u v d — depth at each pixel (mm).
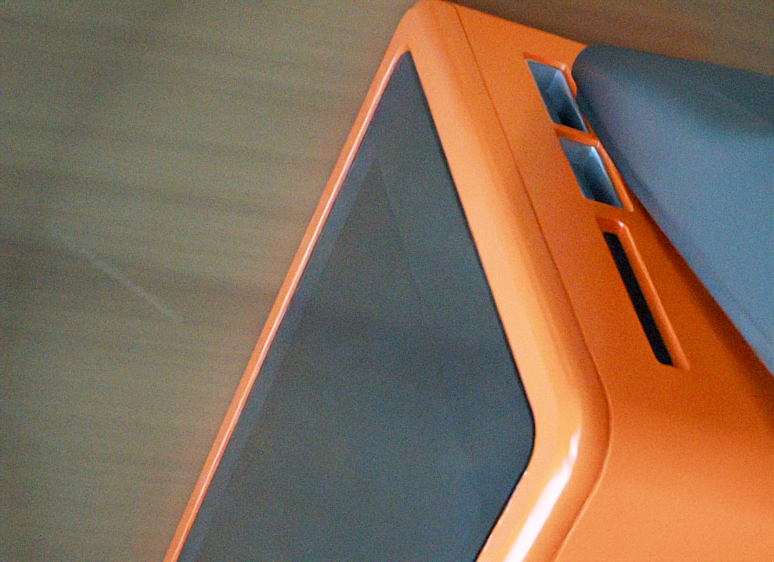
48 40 114
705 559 93
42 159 118
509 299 95
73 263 123
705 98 96
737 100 103
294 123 121
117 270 125
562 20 121
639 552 91
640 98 101
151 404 132
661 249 103
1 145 117
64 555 138
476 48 112
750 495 91
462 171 104
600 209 103
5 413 129
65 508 135
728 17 124
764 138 84
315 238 124
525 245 97
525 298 94
